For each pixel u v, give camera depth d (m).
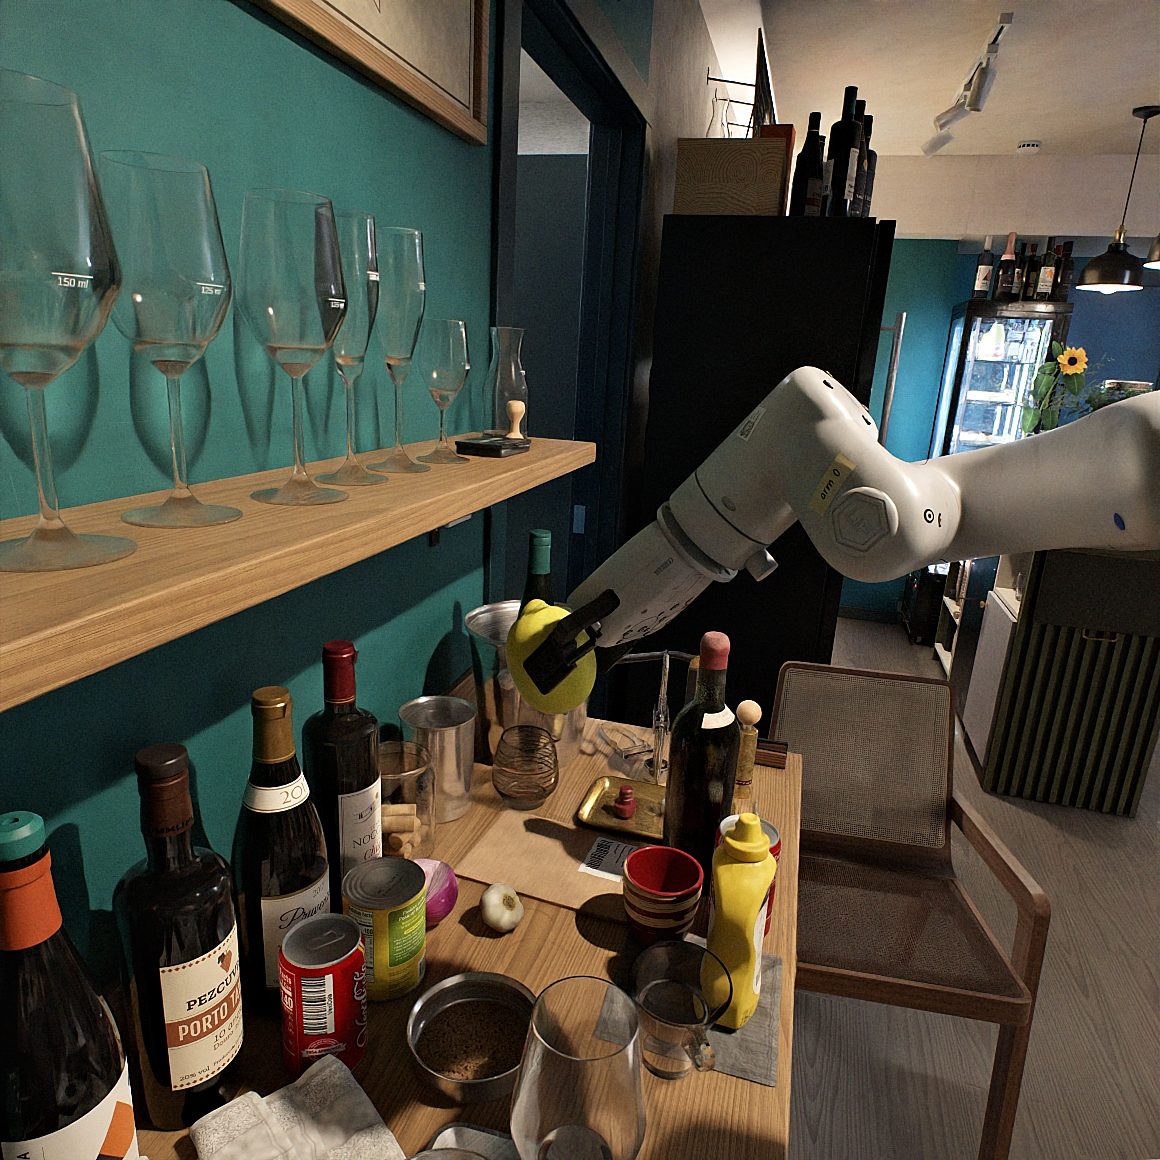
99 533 0.495
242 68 0.670
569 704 0.656
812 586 2.241
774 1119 0.644
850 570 0.481
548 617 0.652
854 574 0.481
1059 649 2.786
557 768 1.060
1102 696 2.787
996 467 0.530
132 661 0.636
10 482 0.519
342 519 0.573
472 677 1.314
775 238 2.049
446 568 1.195
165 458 0.643
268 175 0.717
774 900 0.908
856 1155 1.573
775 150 2.026
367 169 0.865
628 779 1.122
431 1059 0.675
